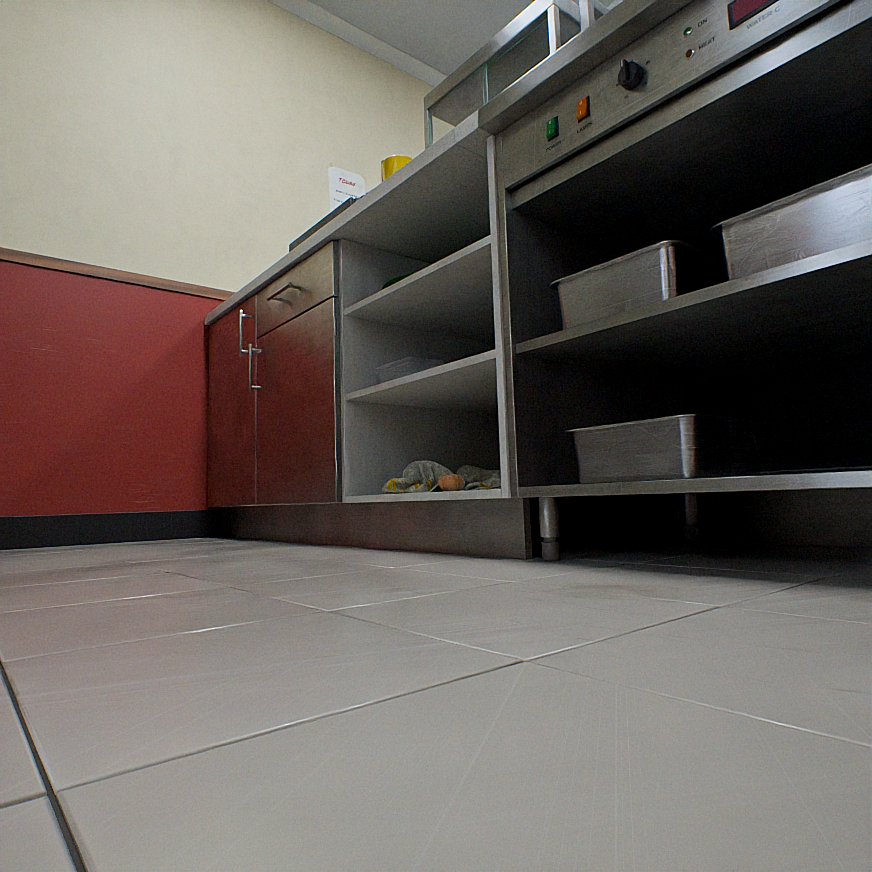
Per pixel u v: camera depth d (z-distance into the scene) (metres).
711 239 1.407
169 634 0.586
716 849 0.207
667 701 0.355
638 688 0.384
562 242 1.324
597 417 1.337
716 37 0.889
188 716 0.356
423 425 1.834
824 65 0.839
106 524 2.202
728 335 1.100
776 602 0.658
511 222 1.225
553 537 1.144
